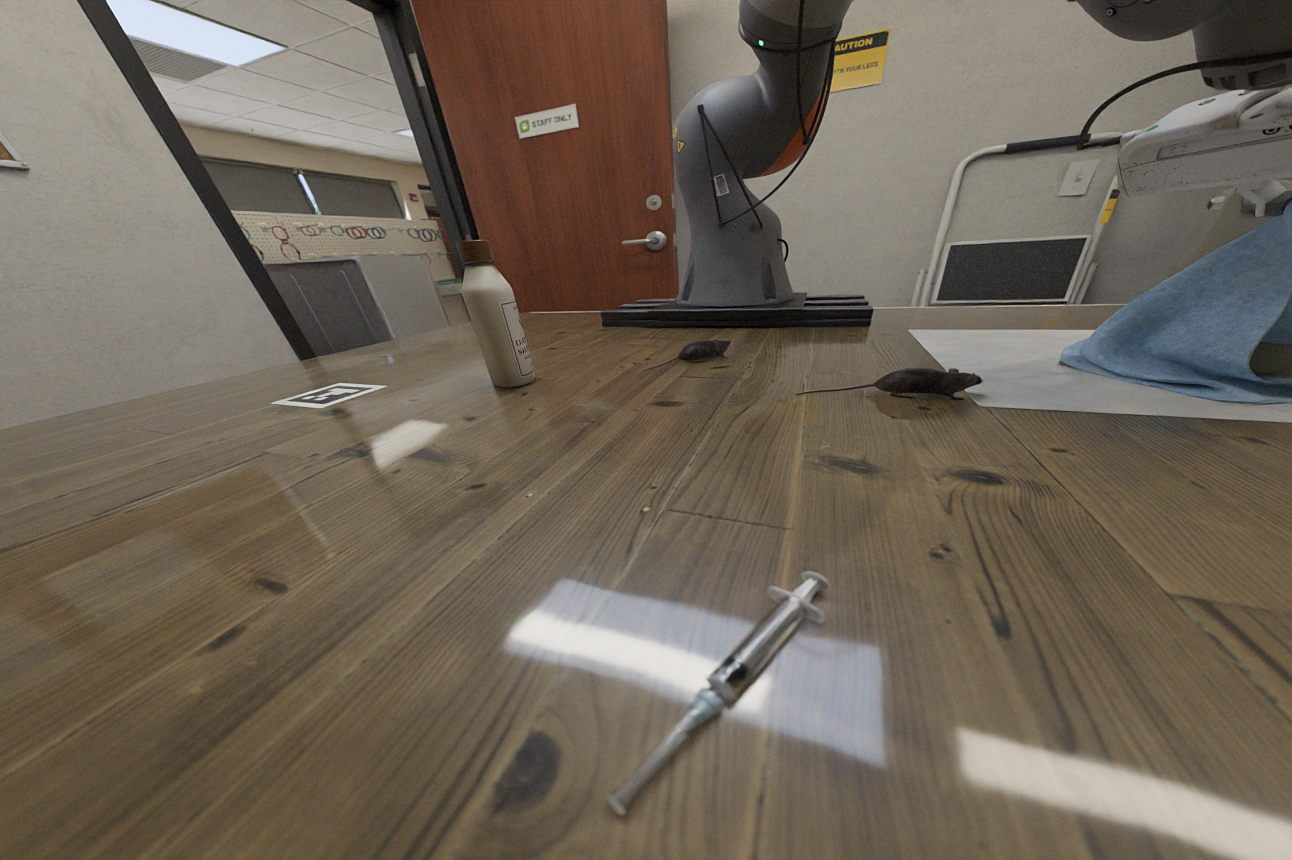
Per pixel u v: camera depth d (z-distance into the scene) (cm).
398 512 26.6
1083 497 23.8
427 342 85.4
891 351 56.8
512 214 177.9
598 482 28.6
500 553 22.2
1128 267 140.1
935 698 14.0
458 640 17.2
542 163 161.1
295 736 14.0
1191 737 12.5
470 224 191.8
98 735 14.5
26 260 88.2
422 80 161.4
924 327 70.3
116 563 23.4
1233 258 36.8
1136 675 14.3
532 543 22.9
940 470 27.4
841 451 30.7
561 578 20.2
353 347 174.4
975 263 145.1
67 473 35.2
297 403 50.3
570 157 156.1
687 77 150.8
